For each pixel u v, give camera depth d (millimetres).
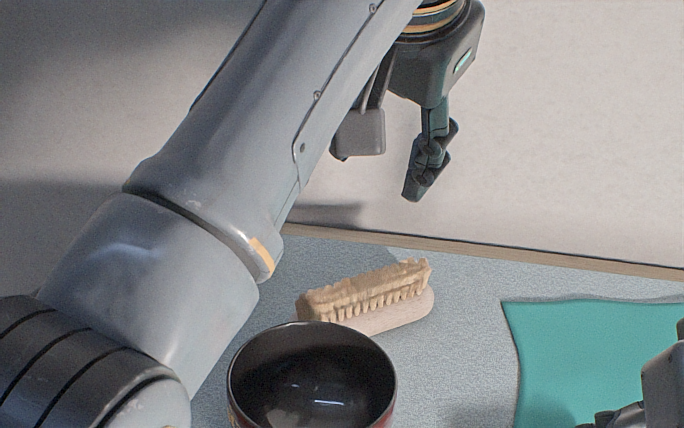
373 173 985
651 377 559
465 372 886
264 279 465
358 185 995
